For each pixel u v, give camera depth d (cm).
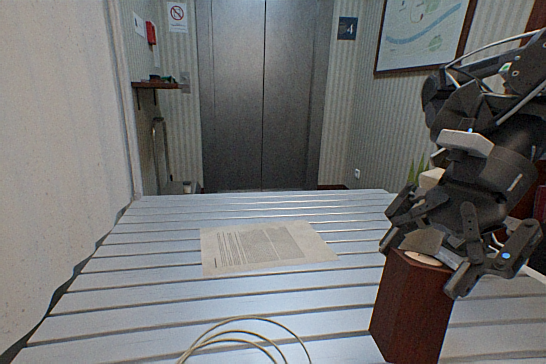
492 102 35.2
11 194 40.3
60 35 56.2
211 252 65.1
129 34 157.7
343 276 58.1
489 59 58.5
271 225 78.7
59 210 52.4
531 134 32.9
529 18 131.2
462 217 32.5
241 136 290.4
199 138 277.1
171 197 96.8
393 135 225.8
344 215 86.5
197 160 283.4
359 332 45.3
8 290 40.8
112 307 49.1
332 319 47.2
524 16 134.3
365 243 71.0
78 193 58.7
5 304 40.7
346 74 280.4
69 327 44.9
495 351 43.2
